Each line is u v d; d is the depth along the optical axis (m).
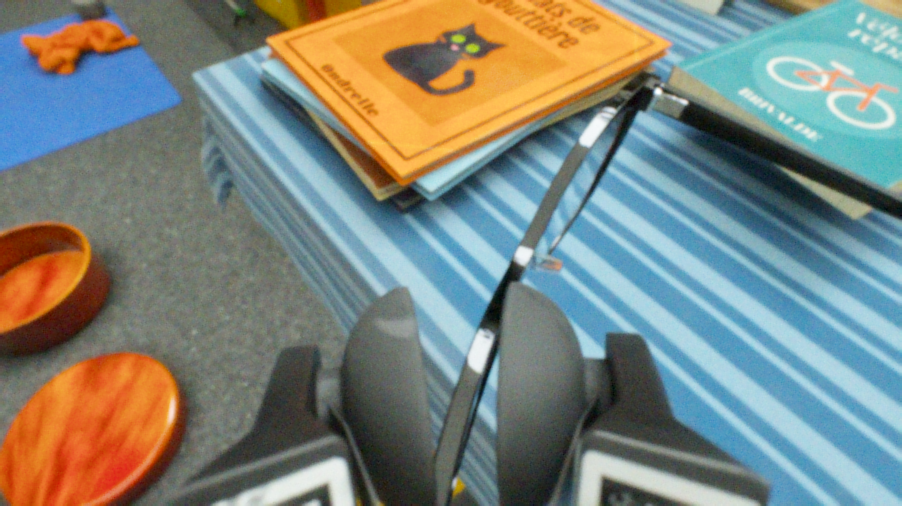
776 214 0.376
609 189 0.391
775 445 0.271
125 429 0.954
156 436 0.947
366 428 0.075
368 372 0.077
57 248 1.260
